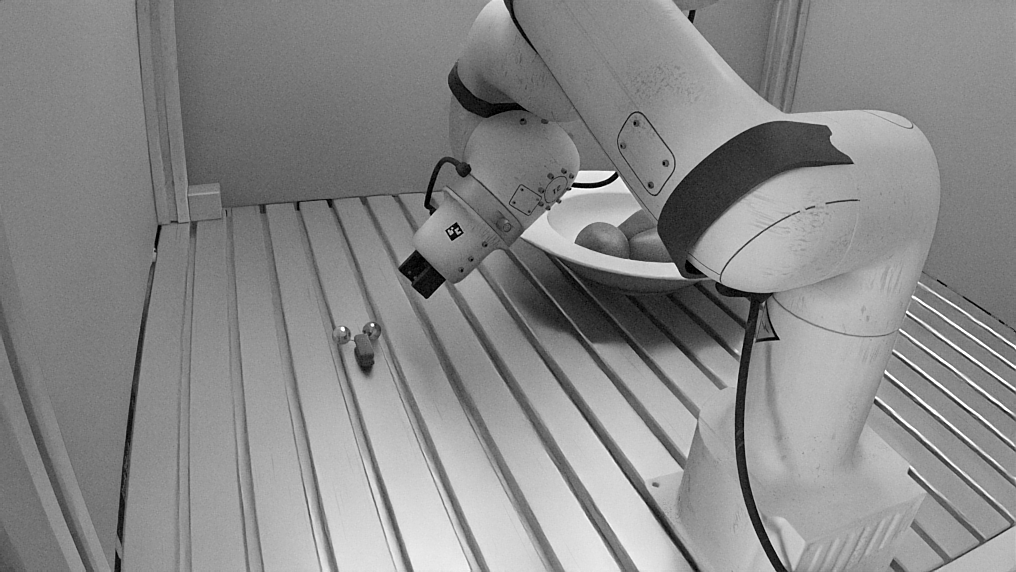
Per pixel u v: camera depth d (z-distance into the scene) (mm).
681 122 292
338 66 869
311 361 612
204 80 818
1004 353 700
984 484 509
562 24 336
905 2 841
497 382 605
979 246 791
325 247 814
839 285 360
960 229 817
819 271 298
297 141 894
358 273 789
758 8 1031
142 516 435
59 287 366
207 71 814
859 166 292
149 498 450
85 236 442
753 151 273
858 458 419
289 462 498
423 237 616
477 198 596
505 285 761
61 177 387
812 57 1027
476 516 468
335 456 509
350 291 727
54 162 372
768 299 399
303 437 542
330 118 896
